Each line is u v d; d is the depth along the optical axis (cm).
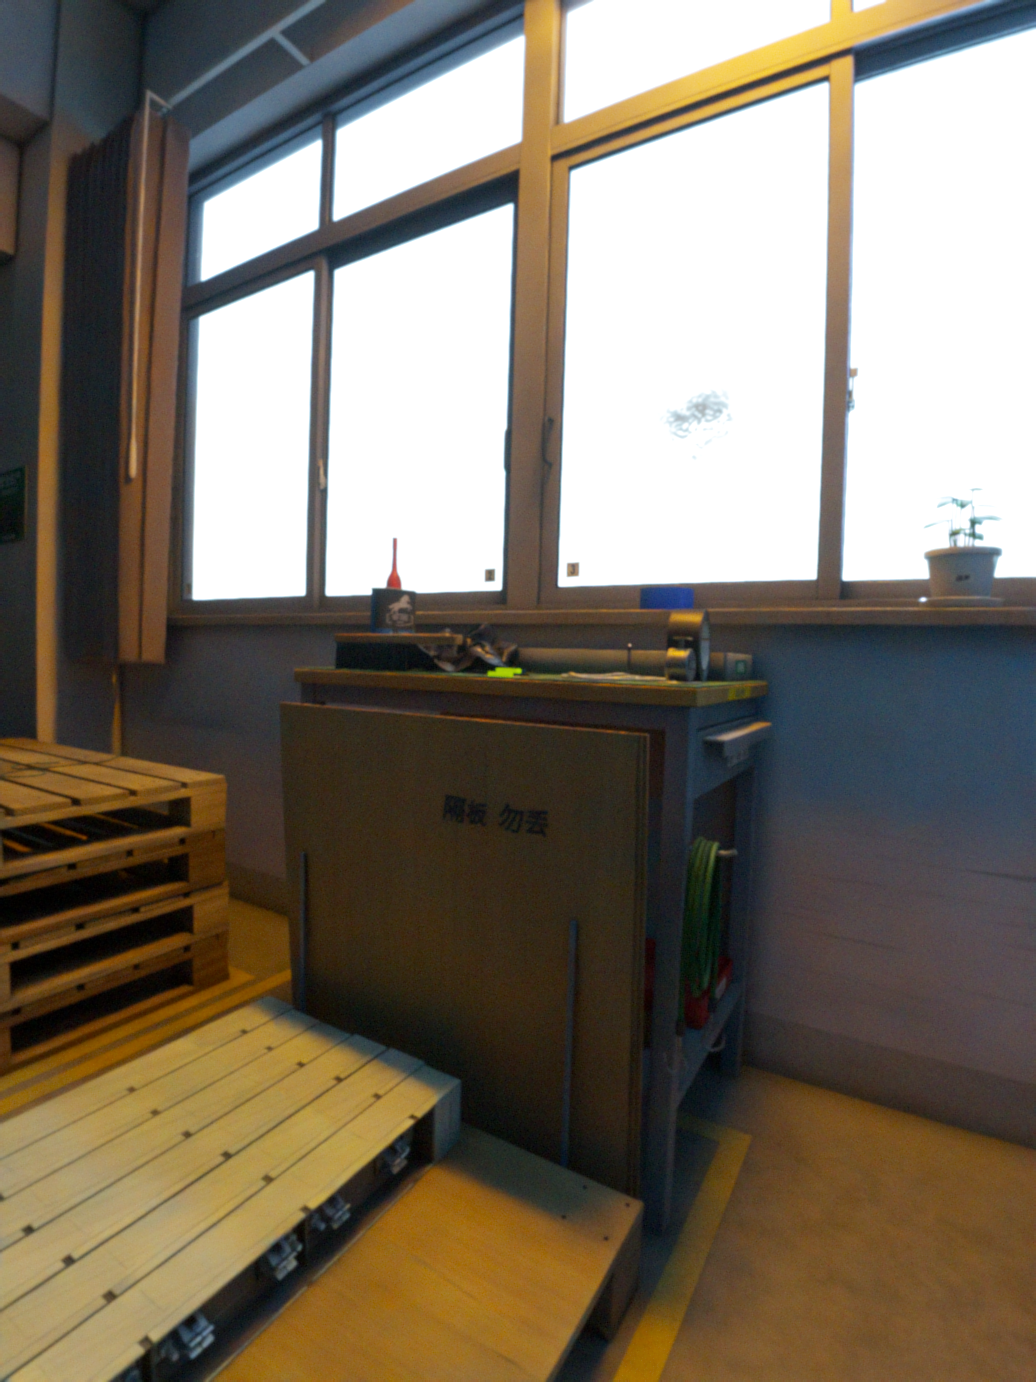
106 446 212.1
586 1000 92.3
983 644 113.7
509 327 179.2
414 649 123.6
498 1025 100.6
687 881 88.6
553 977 94.8
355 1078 94.6
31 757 179.3
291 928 123.6
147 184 206.4
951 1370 73.6
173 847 151.3
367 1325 67.0
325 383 215.2
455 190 181.8
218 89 217.2
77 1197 70.4
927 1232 93.9
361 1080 94.2
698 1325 80.0
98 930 137.3
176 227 212.7
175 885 153.5
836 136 133.4
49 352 223.8
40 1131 80.1
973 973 115.4
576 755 89.9
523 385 172.1
